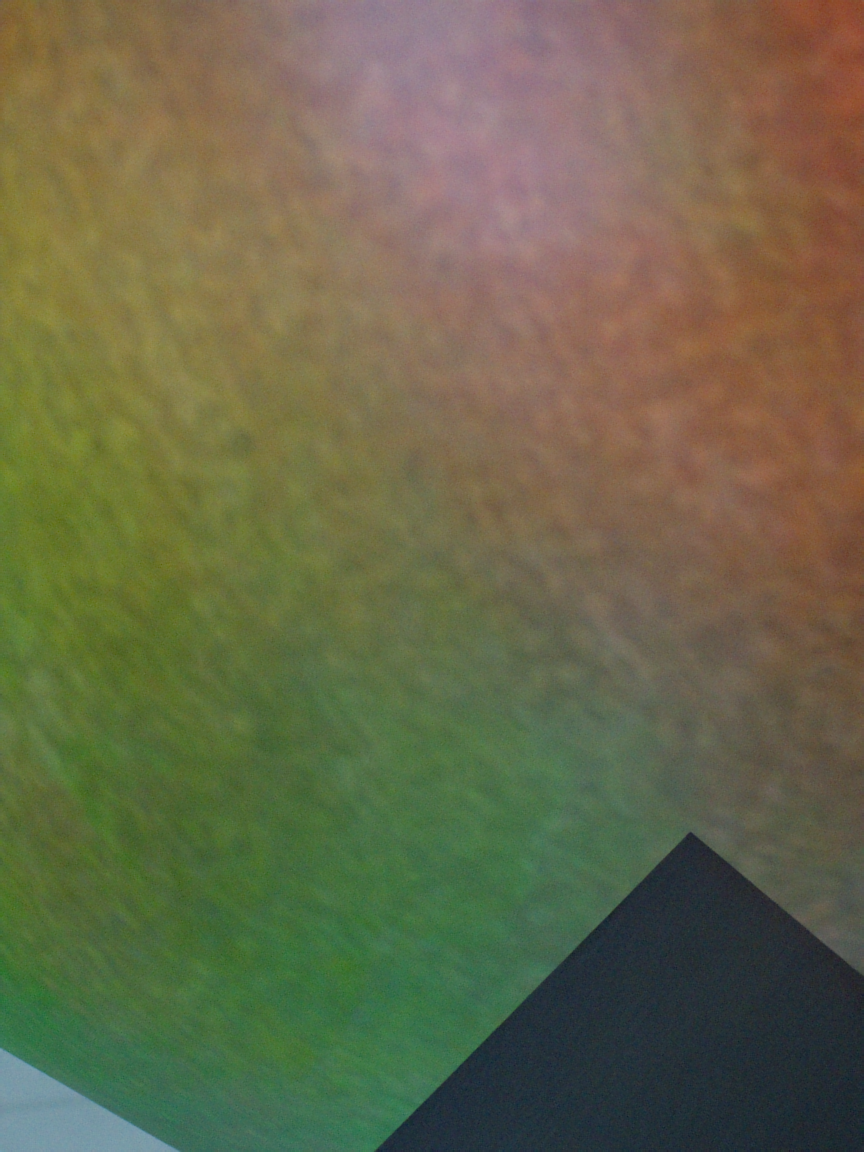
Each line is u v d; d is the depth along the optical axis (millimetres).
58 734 135
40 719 135
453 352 116
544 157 113
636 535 117
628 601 118
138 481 125
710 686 120
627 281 113
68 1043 154
